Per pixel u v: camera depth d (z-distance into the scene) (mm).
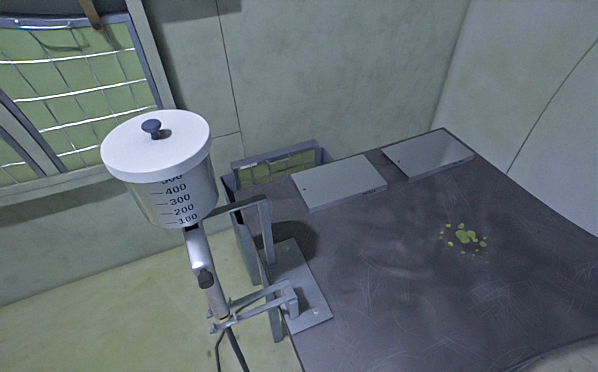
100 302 1518
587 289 600
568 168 1288
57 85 1005
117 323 1448
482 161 844
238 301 522
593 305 582
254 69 1259
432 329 551
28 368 1357
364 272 629
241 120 1380
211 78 1216
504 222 704
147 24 986
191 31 1089
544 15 1228
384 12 1322
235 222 1313
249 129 1425
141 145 337
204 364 1319
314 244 678
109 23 952
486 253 651
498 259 641
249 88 1301
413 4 1350
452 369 508
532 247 659
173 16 1041
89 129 1121
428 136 895
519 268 627
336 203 748
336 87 1465
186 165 323
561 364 1309
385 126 1756
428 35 1482
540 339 540
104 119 1119
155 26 1040
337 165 823
